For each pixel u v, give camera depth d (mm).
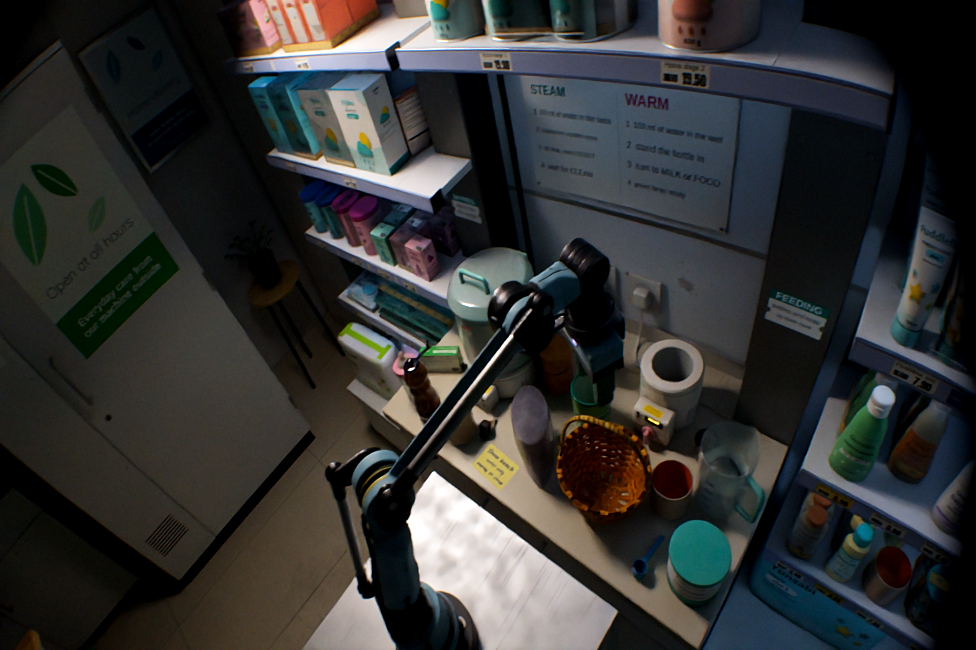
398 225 1422
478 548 1003
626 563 927
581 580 1099
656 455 1032
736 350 1036
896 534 676
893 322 541
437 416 555
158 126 2092
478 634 905
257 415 2298
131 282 1696
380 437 2525
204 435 2126
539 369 1219
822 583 892
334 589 2110
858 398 703
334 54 966
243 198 2522
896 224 635
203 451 2148
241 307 2725
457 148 1125
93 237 1551
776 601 1167
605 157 969
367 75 1102
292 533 2350
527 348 528
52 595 2034
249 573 2293
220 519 2333
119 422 1825
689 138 815
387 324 1777
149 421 1917
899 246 616
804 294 733
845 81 407
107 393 1756
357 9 1002
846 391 814
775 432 956
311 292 3033
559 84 935
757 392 931
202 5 1778
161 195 2216
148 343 1816
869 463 684
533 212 1233
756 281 897
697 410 1027
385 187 1162
